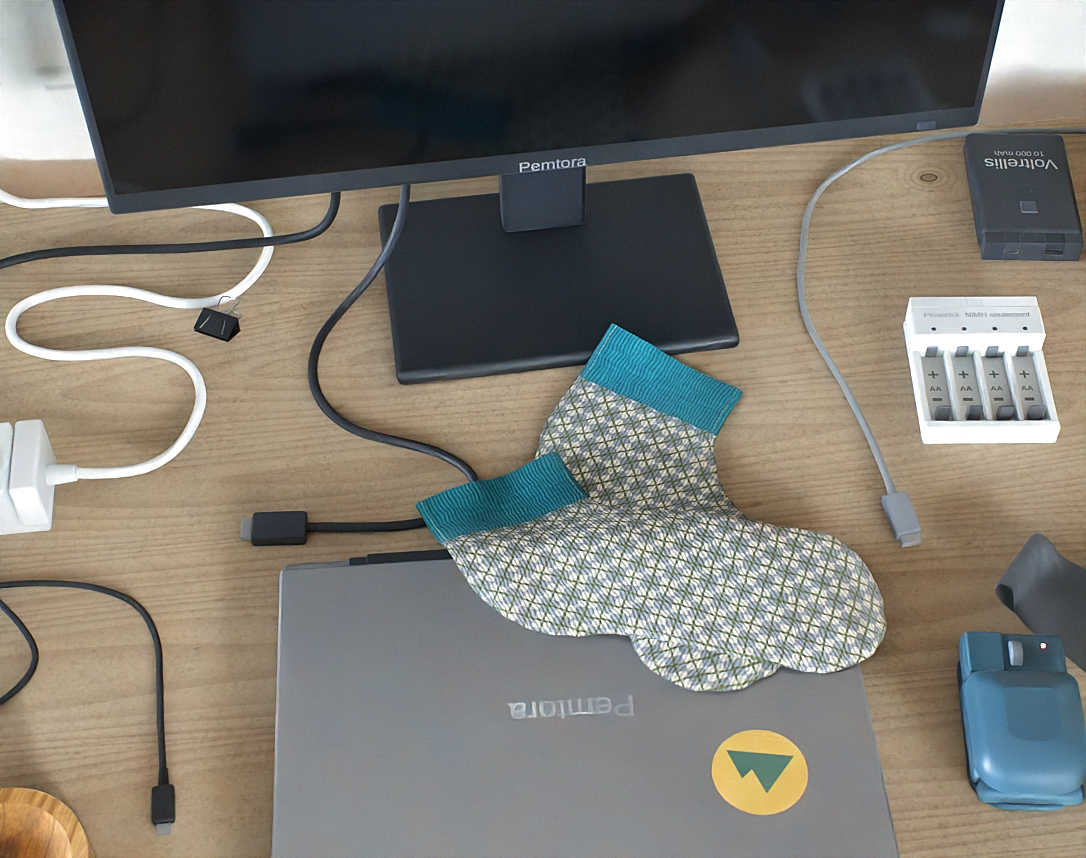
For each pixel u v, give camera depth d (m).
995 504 1.096
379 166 1.109
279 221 1.257
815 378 1.161
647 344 1.161
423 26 1.031
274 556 1.078
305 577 1.043
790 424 1.137
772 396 1.152
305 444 1.132
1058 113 1.380
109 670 1.030
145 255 1.238
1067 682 0.976
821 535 1.053
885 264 1.224
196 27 1.011
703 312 1.182
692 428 1.132
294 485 1.112
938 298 1.167
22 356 1.181
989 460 1.117
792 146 1.299
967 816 0.966
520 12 1.033
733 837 0.937
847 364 1.168
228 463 1.123
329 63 1.043
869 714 0.982
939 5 1.071
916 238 1.239
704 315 1.180
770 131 1.131
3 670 1.031
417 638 1.016
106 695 1.020
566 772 0.962
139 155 1.076
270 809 0.974
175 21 1.006
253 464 1.122
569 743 0.973
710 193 1.269
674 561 1.039
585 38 1.054
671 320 1.178
